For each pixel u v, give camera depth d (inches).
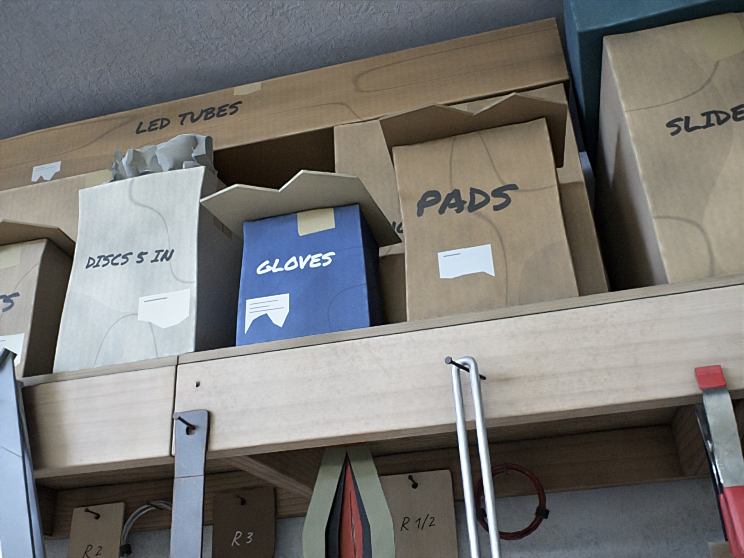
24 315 36.48
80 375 33.90
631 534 46.94
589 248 37.24
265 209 34.86
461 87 43.25
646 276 34.67
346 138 43.77
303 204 34.64
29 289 37.11
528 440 49.54
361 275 32.93
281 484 41.12
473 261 31.67
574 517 48.20
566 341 28.83
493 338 29.61
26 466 31.51
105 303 35.52
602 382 27.81
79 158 48.42
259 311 33.16
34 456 32.47
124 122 48.84
